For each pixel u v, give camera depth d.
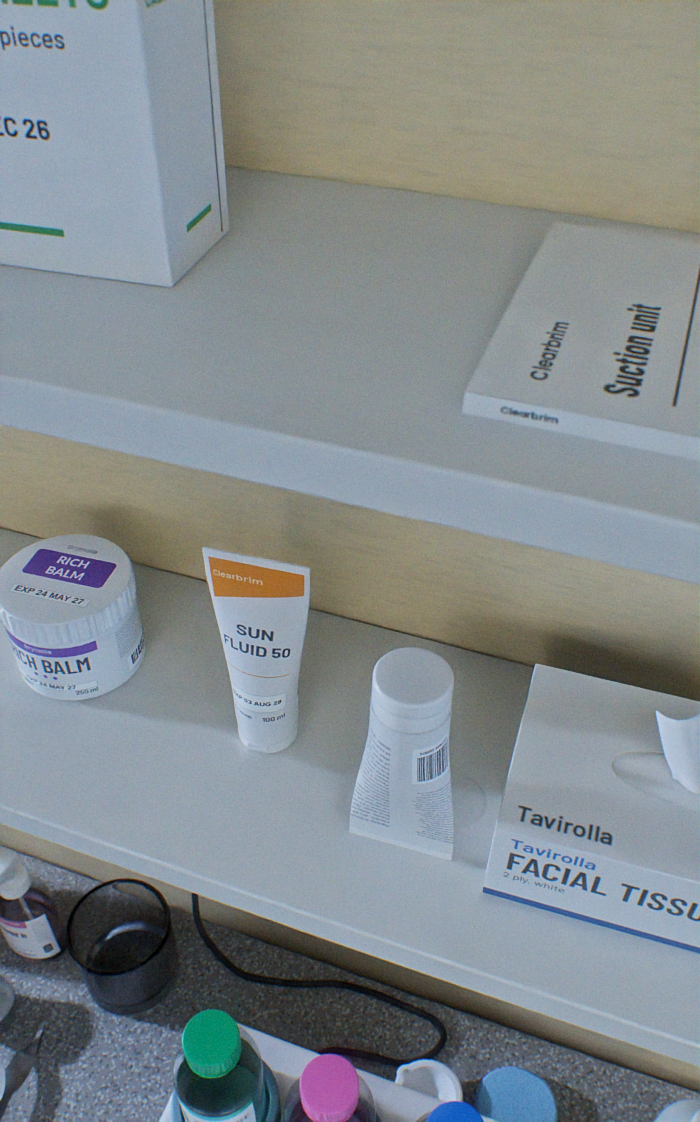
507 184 0.437
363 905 0.503
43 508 0.703
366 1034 0.936
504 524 0.290
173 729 0.589
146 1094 0.893
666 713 0.521
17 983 0.971
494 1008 0.963
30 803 0.548
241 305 0.363
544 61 0.398
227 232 0.415
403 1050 0.925
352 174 0.460
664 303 0.350
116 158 0.344
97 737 0.584
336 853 0.526
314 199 0.444
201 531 0.660
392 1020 0.947
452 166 0.441
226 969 0.985
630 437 0.293
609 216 0.430
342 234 0.414
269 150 0.466
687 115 0.393
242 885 0.511
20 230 0.376
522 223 0.424
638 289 0.359
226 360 0.333
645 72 0.388
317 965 0.989
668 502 0.274
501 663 0.631
